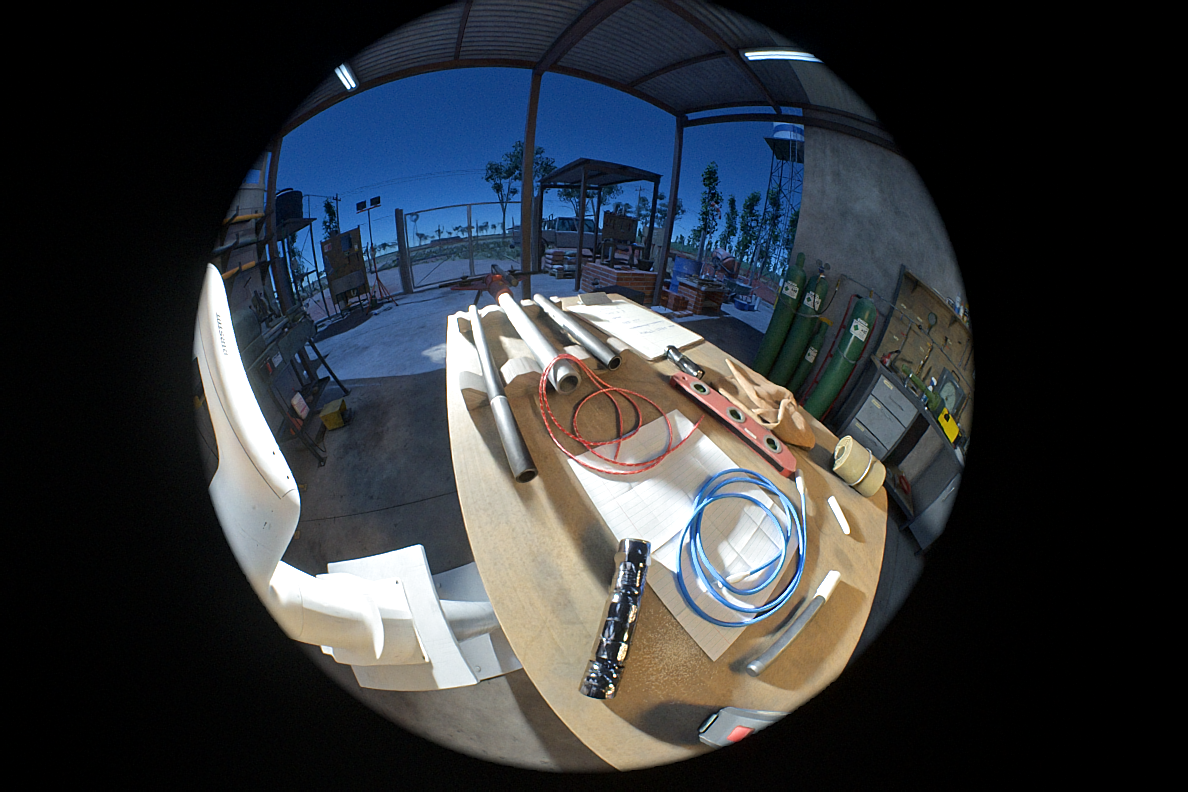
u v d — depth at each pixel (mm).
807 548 112
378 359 1736
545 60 569
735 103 852
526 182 1505
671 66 607
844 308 1073
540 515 169
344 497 652
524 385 286
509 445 188
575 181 4061
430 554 616
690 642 75
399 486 830
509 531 154
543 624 94
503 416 214
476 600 508
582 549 147
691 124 1512
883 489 114
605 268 2958
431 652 88
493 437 234
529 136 1222
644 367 373
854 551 75
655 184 3212
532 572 128
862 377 979
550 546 147
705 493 187
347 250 2451
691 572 125
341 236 2197
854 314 826
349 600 62
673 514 171
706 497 180
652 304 3238
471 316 436
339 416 967
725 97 834
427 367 1689
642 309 622
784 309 1543
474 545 138
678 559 133
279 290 616
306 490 541
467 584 552
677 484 198
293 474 551
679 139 1702
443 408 1329
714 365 400
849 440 168
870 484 112
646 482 200
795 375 1642
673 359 384
